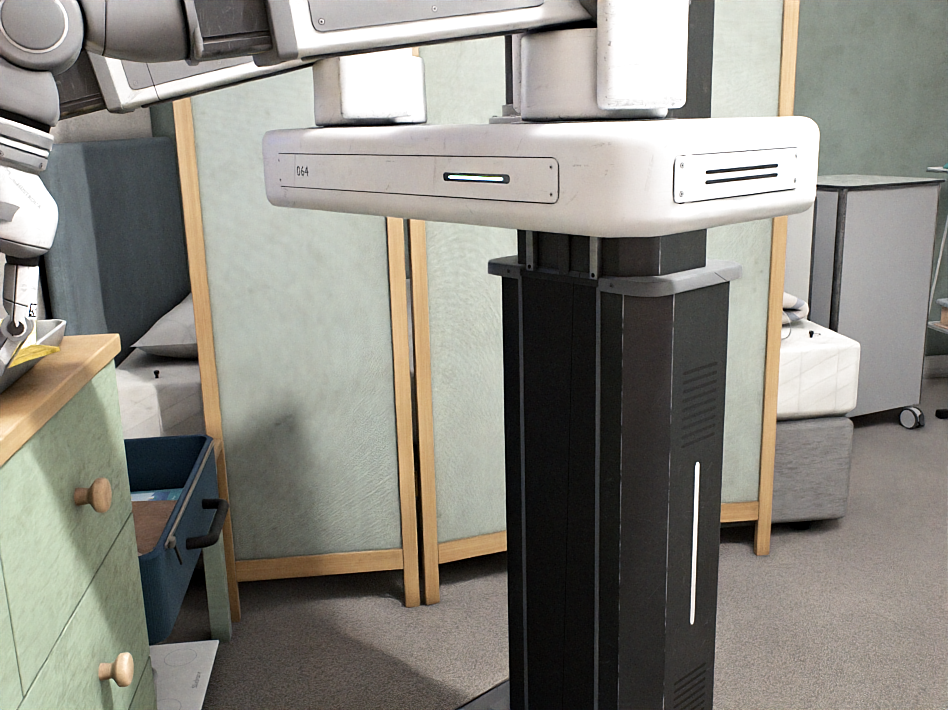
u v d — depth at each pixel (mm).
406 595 2179
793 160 835
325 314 2009
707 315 1075
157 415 2184
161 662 1948
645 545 1099
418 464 2121
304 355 2024
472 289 2072
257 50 682
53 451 846
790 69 2111
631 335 1038
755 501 2364
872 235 3048
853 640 2004
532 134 769
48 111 636
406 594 2178
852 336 3106
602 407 1081
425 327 2041
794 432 2395
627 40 743
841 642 1998
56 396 844
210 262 1953
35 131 638
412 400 2252
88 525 937
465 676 1912
